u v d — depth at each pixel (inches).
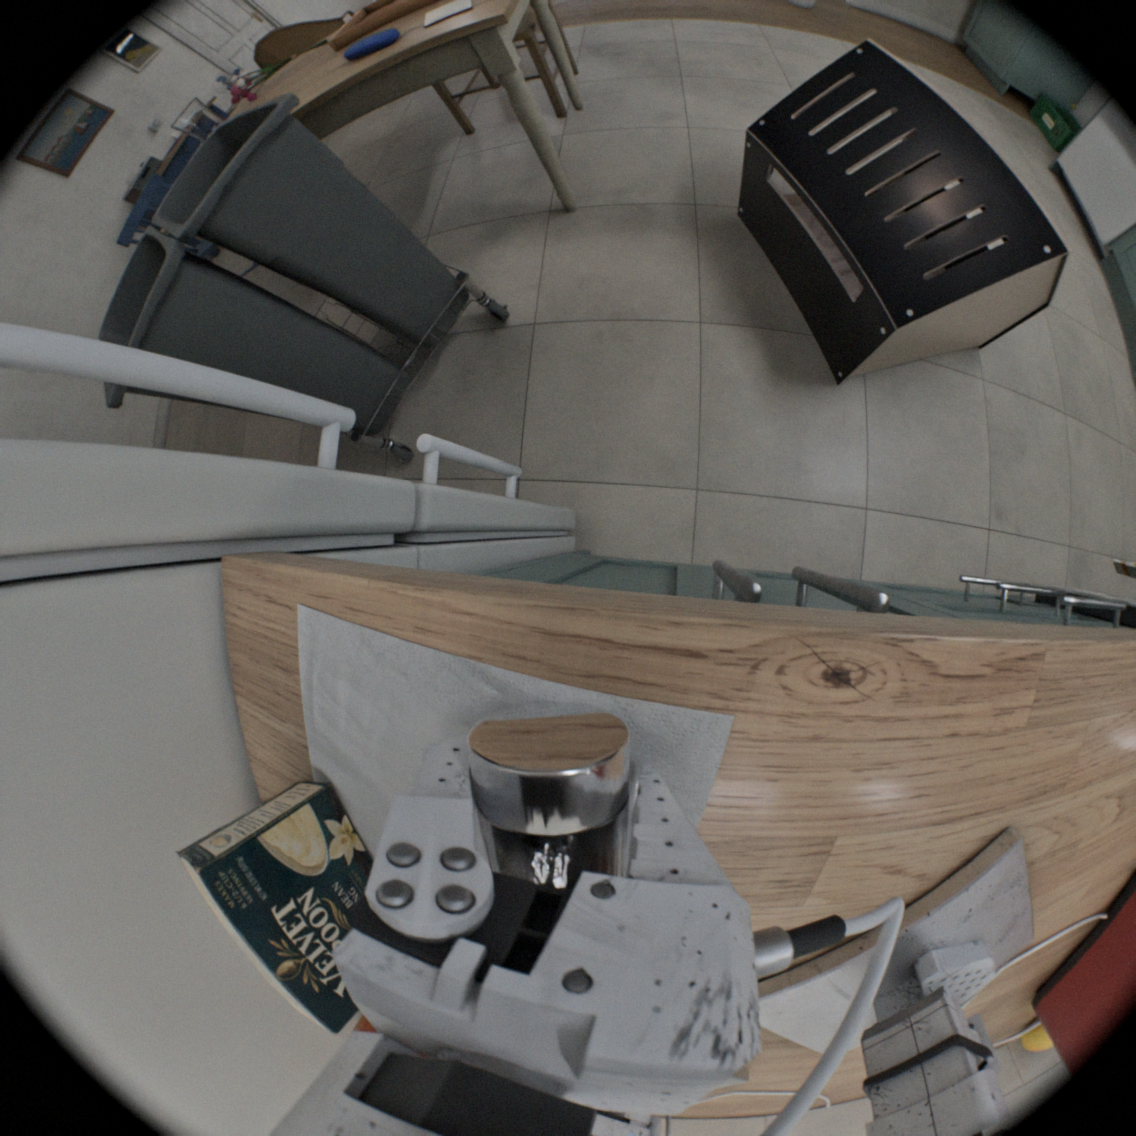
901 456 33.52
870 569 35.36
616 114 35.41
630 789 5.08
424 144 42.17
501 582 6.46
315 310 48.17
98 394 40.39
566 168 38.07
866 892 4.37
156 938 2.98
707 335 37.11
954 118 7.64
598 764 3.61
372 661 5.83
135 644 4.84
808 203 21.67
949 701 4.01
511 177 39.76
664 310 37.78
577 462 41.17
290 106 8.61
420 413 44.74
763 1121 4.78
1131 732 2.57
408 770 5.89
